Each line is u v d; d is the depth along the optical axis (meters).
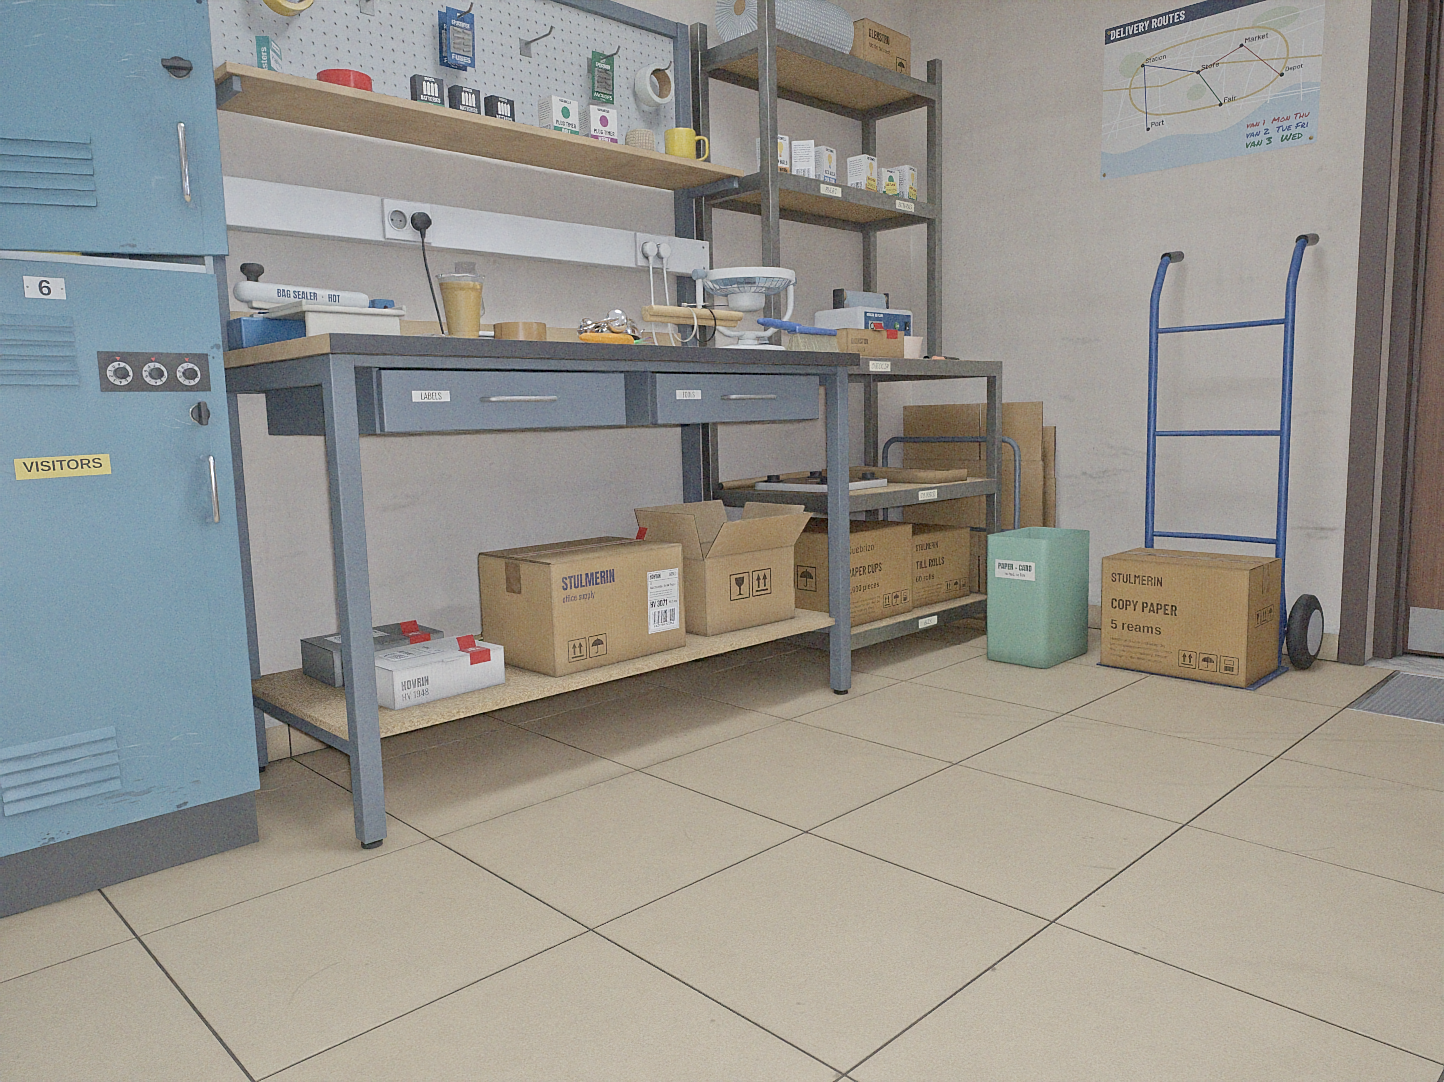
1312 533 2.800
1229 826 1.722
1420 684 2.546
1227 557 2.689
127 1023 1.233
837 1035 1.172
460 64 2.278
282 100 1.958
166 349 1.574
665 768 2.080
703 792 1.941
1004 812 1.807
